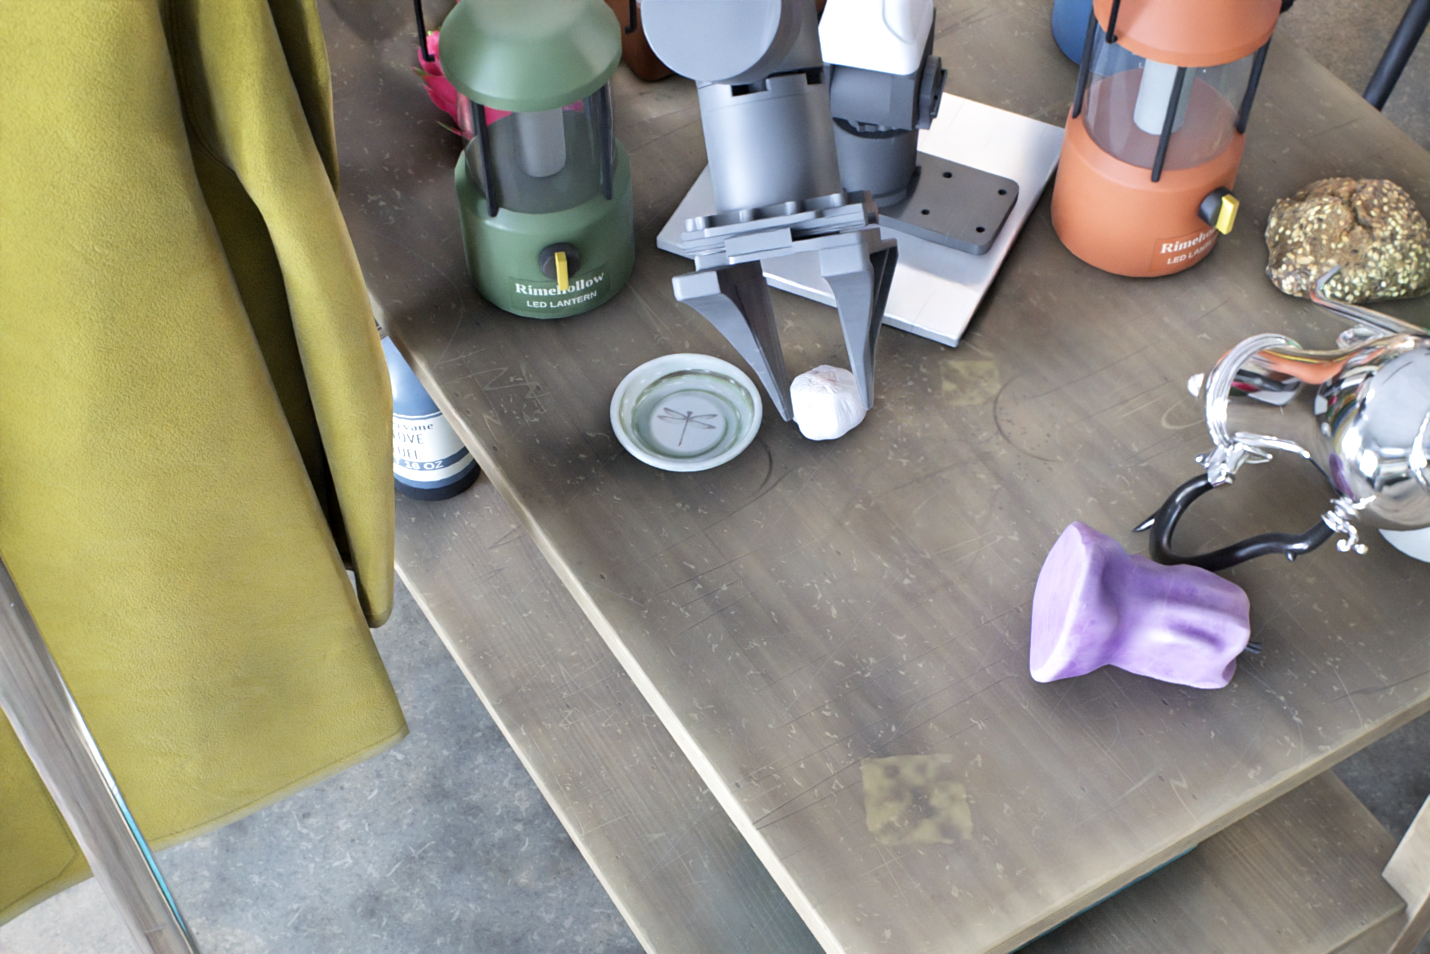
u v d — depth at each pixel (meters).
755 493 1.277
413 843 2.025
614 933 1.964
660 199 1.426
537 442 1.305
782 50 0.833
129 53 0.854
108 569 1.093
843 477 1.282
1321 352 1.162
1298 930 1.751
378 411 1.109
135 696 1.189
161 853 2.027
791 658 1.206
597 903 1.982
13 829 1.253
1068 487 1.273
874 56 1.252
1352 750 1.179
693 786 1.847
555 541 1.260
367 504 1.165
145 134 0.888
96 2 0.830
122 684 1.177
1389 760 2.049
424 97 1.492
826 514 1.266
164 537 1.090
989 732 1.174
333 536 1.264
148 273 0.951
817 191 0.884
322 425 1.107
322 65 0.929
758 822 1.145
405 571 1.992
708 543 1.256
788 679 1.198
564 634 1.945
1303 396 1.135
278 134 0.927
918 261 1.369
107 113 0.870
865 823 1.142
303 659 1.244
